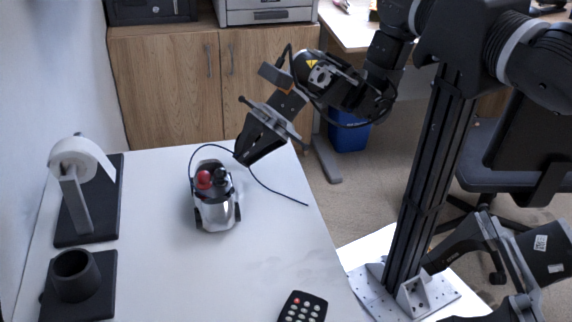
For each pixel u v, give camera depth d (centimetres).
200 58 184.6
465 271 178.4
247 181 84.8
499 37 64.0
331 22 185.6
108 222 73.4
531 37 63.1
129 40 173.0
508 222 186.4
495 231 49.8
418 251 101.5
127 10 176.8
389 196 211.7
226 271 68.3
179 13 182.5
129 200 79.6
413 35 83.9
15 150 70.2
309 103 211.3
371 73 91.1
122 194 80.8
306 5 182.7
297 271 68.8
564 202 212.4
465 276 176.4
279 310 63.4
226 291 65.5
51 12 100.1
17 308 61.8
